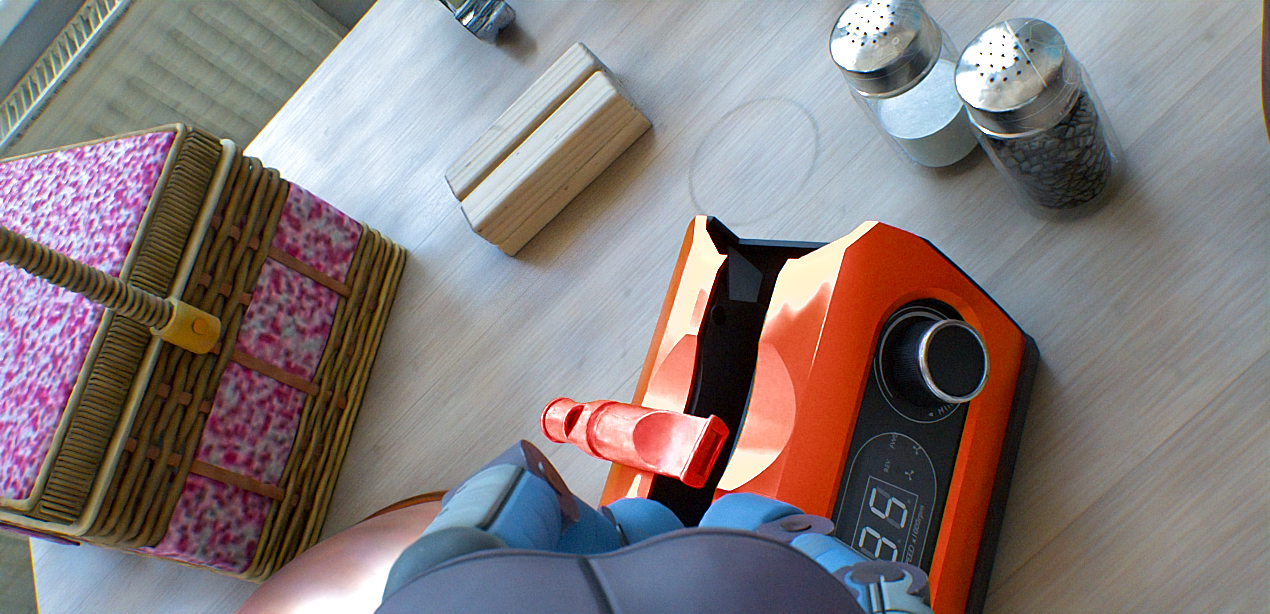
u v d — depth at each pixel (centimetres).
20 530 54.9
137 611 62.8
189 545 50.7
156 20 111.9
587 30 60.4
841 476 33.2
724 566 12.3
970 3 46.4
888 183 45.2
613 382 49.4
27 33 118.3
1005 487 36.8
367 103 70.2
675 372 36.4
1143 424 35.8
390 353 59.0
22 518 50.1
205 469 51.3
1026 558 36.3
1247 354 34.9
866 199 45.5
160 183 50.2
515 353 53.6
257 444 53.7
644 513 22.2
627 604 11.9
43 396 48.3
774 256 40.5
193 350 49.3
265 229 54.3
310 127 73.1
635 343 49.5
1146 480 35.1
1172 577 33.6
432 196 62.4
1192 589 33.2
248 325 53.4
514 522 15.7
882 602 18.4
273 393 54.5
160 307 47.6
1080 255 39.3
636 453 32.8
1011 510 37.1
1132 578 34.2
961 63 35.9
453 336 56.7
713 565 12.3
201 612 59.5
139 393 48.7
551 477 19.4
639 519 22.1
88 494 47.7
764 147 49.8
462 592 12.3
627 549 13.1
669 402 36.2
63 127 114.2
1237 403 34.5
